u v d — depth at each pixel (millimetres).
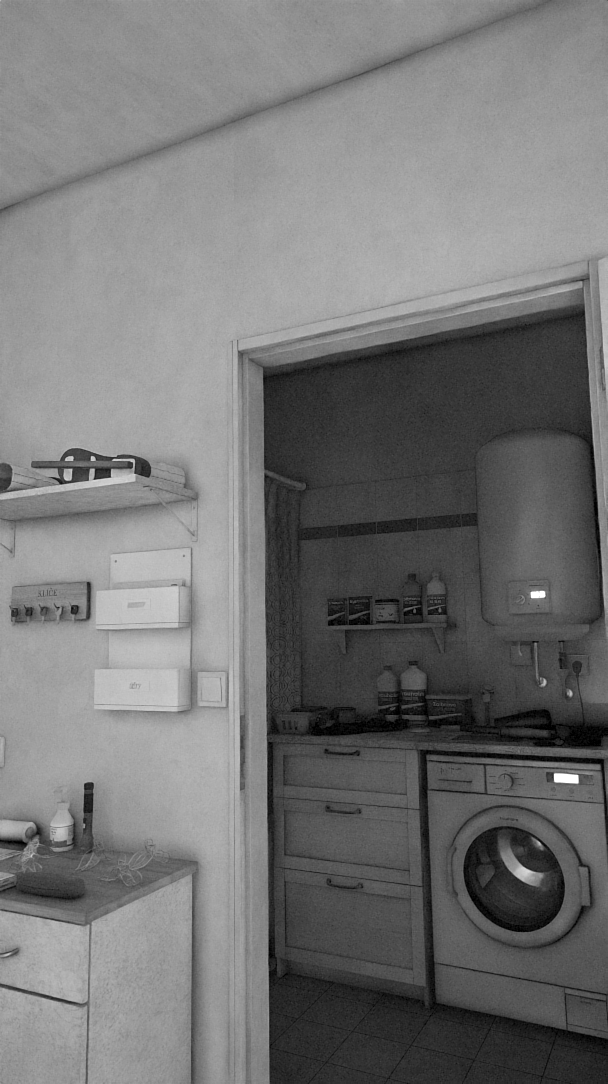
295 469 3749
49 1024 1477
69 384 2156
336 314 1789
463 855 2599
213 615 1853
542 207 1594
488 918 2545
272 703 3215
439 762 2711
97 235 2170
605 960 2410
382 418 3567
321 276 1819
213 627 1849
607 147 1547
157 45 1736
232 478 1857
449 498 3369
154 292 2051
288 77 1838
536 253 1589
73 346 2165
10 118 1967
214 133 2016
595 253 1535
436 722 3117
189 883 1764
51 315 2219
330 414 3695
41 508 2004
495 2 1636
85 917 1459
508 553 2784
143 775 1894
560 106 1601
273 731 3199
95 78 1833
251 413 1901
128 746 1925
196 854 1801
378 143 1788
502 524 2811
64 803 1923
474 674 3235
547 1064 2277
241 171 1962
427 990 2632
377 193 1775
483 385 3364
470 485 3333
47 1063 1469
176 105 1927
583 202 1557
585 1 1602
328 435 3687
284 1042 2420
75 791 1986
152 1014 1618
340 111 1845
